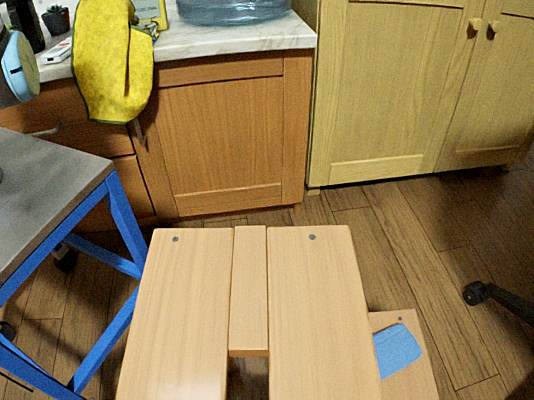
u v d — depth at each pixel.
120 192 0.482
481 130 0.953
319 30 0.693
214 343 0.283
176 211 0.904
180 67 0.639
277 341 0.284
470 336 0.699
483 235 0.922
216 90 0.693
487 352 0.663
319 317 0.299
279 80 0.697
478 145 0.996
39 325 0.749
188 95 0.691
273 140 0.801
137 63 0.582
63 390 0.436
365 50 0.739
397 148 0.959
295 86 0.704
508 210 0.990
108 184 0.453
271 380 0.259
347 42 0.722
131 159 0.772
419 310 0.765
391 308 0.776
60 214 0.383
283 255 0.353
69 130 0.691
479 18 0.666
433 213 0.999
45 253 0.373
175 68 0.639
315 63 0.764
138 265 0.597
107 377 0.664
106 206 0.859
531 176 1.113
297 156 0.835
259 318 0.301
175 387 0.253
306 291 0.320
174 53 0.595
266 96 0.719
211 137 0.771
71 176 0.427
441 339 0.703
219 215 1.010
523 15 0.689
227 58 0.641
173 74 0.647
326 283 0.325
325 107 0.826
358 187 1.096
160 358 0.272
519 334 0.682
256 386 0.657
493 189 1.067
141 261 0.577
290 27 0.643
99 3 0.526
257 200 0.918
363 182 1.113
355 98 0.827
